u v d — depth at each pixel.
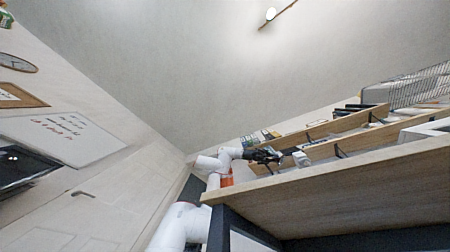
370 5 1.091
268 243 0.359
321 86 1.527
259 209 0.295
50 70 1.173
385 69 1.407
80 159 0.973
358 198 0.258
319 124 0.995
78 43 1.267
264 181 0.243
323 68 1.403
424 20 1.150
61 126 0.992
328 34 1.216
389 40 1.243
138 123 1.748
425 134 0.437
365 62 1.364
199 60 1.358
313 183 0.222
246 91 1.569
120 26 1.184
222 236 0.204
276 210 0.299
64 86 1.196
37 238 0.571
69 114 1.088
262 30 1.199
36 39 1.230
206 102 1.663
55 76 1.180
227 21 1.159
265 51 1.304
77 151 0.986
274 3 1.085
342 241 0.401
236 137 2.045
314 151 0.792
